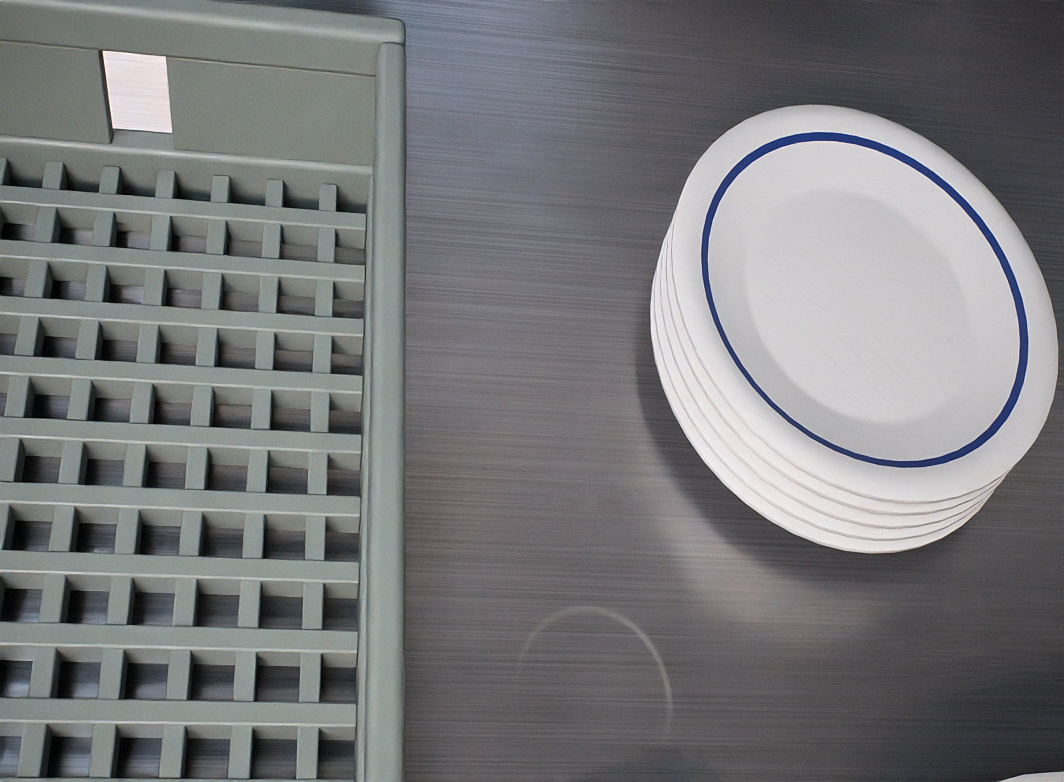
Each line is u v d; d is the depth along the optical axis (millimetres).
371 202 580
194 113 559
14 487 498
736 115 685
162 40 526
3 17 513
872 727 537
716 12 682
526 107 663
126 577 490
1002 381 564
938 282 591
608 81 681
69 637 475
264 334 550
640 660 533
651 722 521
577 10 676
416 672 515
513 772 503
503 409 578
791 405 540
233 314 550
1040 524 597
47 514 503
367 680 408
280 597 520
